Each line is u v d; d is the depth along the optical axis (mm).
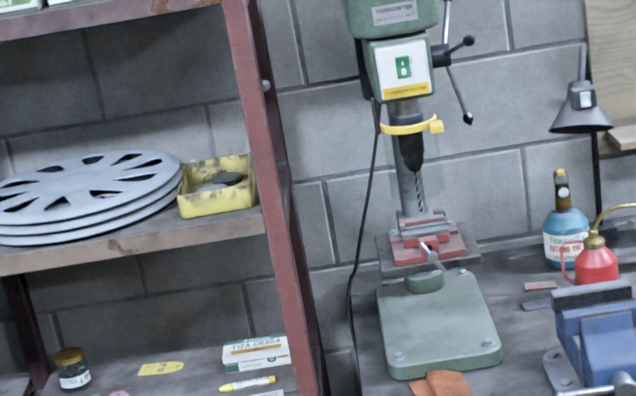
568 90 1835
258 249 2330
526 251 2300
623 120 2224
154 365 2333
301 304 1917
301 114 2235
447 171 2279
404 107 1800
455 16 2173
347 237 2324
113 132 2243
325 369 2372
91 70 2203
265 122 1806
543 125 2248
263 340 2274
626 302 1677
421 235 1850
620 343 1652
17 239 1900
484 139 2257
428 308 2046
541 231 2328
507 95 2227
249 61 1772
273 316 2382
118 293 2360
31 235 1903
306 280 2300
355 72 2208
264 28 2151
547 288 2109
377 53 1720
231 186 2028
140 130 2242
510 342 1934
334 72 2207
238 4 1742
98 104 2226
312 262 2341
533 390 1767
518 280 2171
